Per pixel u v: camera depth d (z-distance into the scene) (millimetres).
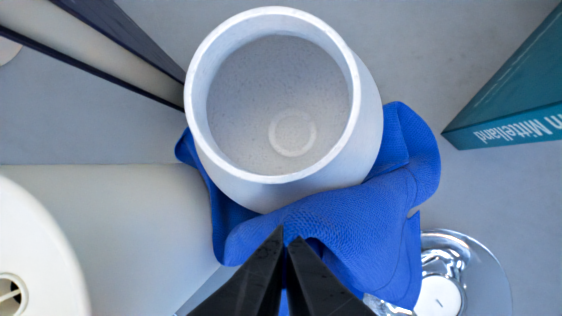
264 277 90
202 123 160
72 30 142
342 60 151
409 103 318
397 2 322
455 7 317
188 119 150
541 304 305
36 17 125
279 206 207
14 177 121
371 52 322
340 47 145
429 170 275
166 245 172
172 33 339
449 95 316
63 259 111
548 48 238
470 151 313
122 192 163
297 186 176
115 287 126
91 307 112
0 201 127
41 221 112
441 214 314
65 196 128
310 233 121
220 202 260
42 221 112
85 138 343
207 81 169
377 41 322
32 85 349
